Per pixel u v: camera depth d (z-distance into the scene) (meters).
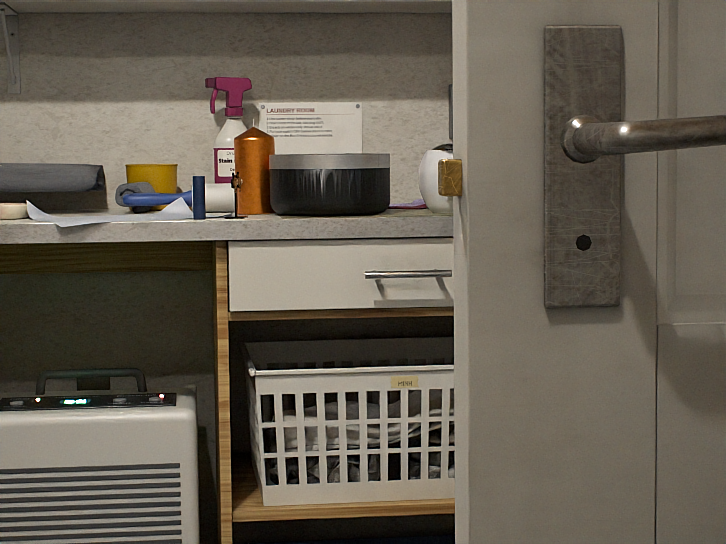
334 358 2.837
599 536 0.817
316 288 2.416
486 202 0.792
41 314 2.864
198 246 2.864
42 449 2.443
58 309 2.867
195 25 2.851
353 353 2.842
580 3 0.790
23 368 2.869
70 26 2.824
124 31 2.836
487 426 0.803
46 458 2.446
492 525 0.808
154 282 2.884
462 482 0.821
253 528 2.948
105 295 2.875
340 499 2.510
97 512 2.463
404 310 2.455
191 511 2.483
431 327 2.956
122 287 2.878
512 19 0.786
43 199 2.846
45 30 2.819
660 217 0.807
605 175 0.794
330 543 2.870
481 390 0.801
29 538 2.452
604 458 0.813
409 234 2.416
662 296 0.812
